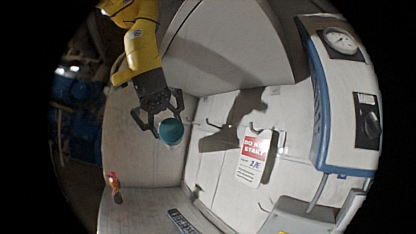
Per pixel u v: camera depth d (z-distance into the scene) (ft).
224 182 0.979
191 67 0.781
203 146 1.383
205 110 1.521
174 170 1.591
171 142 0.655
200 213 1.046
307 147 0.496
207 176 1.198
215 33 0.387
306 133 0.521
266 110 0.809
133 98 1.084
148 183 1.259
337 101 0.180
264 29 0.287
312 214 0.218
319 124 0.287
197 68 0.787
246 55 0.516
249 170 0.677
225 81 0.946
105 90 7.076
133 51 0.359
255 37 0.356
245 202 0.733
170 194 1.305
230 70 0.734
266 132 0.649
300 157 0.520
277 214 0.341
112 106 0.878
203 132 1.447
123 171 0.989
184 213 0.971
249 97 0.970
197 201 1.184
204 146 1.366
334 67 0.170
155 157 1.364
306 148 0.500
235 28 0.332
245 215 0.678
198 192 1.267
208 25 0.336
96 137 3.104
